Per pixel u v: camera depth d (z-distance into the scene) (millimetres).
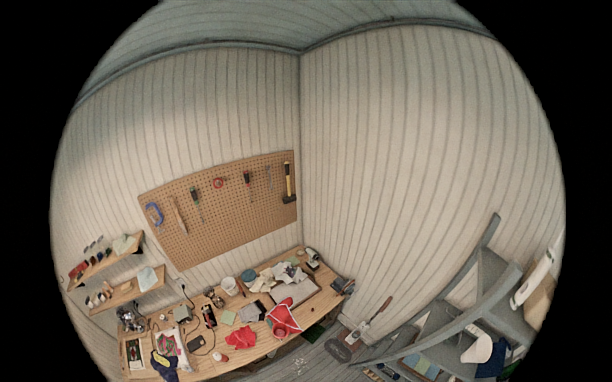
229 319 816
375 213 782
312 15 241
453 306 435
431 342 272
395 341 629
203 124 598
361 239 930
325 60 580
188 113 509
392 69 375
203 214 799
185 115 503
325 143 884
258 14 196
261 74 636
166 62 234
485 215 300
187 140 579
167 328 594
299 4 162
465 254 403
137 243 439
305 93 822
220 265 1039
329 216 1112
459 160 347
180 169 618
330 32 378
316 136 919
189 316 709
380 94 489
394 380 544
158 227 582
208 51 355
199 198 746
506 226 210
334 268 1297
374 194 747
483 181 281
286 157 1023
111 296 282
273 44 476
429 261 576
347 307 1351
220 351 599
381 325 1002
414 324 708
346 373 956
